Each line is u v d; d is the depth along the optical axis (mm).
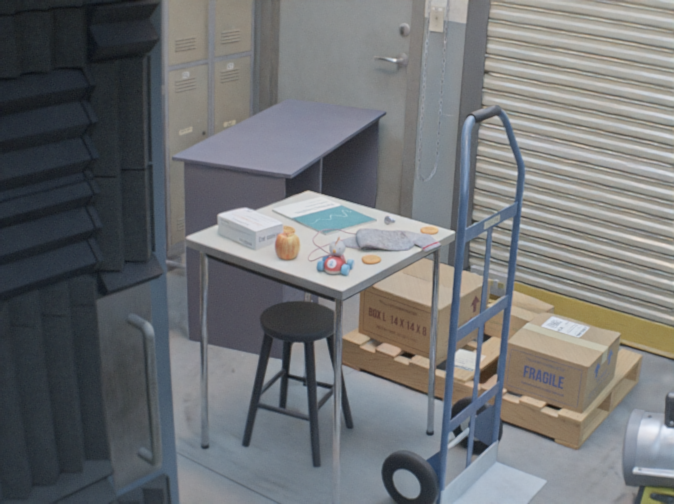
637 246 4015
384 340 3713
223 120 4696
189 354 3728
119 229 1338
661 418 2926
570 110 4008
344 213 3169
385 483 2933
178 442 3149
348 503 2937
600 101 3932
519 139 4157
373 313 3707
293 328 3037
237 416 3343
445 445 2836
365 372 3733
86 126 1250
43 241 1233
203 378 3041
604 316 4165
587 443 3381
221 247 2828
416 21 4295
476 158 4253
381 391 3607
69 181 1265
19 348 1258
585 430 3432
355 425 3367
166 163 4416
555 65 3984
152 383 1435
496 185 4273
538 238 4245
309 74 4743
